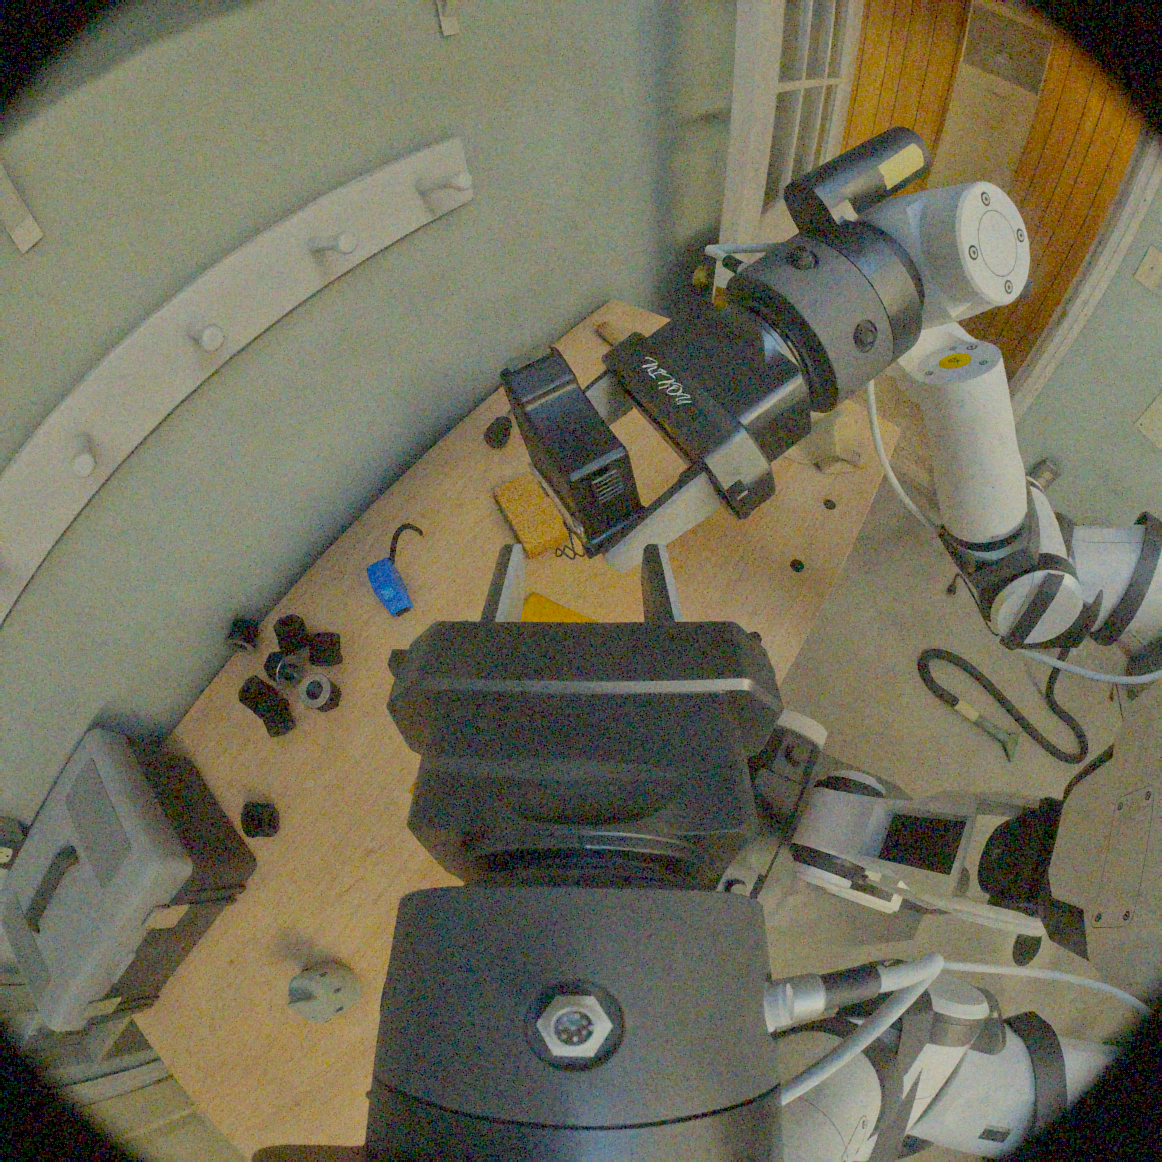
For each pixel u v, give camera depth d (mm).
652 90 602
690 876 104
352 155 370
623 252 848
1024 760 1128
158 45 147
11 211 139
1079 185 921
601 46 470
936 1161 486
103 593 395
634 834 91
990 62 745
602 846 88
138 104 175
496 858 95
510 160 524
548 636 139
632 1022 55
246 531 541
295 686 567
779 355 198
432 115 400
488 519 658
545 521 614
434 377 673
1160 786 160
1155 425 727
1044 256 1308
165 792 406
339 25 248
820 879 624
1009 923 339
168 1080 609
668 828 95
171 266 301
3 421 228
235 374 424
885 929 867
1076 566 250
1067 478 1102
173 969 372
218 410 429
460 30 333
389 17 272
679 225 939
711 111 750
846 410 661
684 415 208
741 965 68
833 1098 98
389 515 678
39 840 300
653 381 222
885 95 1265
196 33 163
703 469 217
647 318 847
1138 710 218
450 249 554
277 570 617
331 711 549
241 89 236
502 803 101
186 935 374
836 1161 66
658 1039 53
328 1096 315
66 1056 342
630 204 771
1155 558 203
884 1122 97
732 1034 56
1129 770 205
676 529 231
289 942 414
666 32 517
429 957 68
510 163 527
